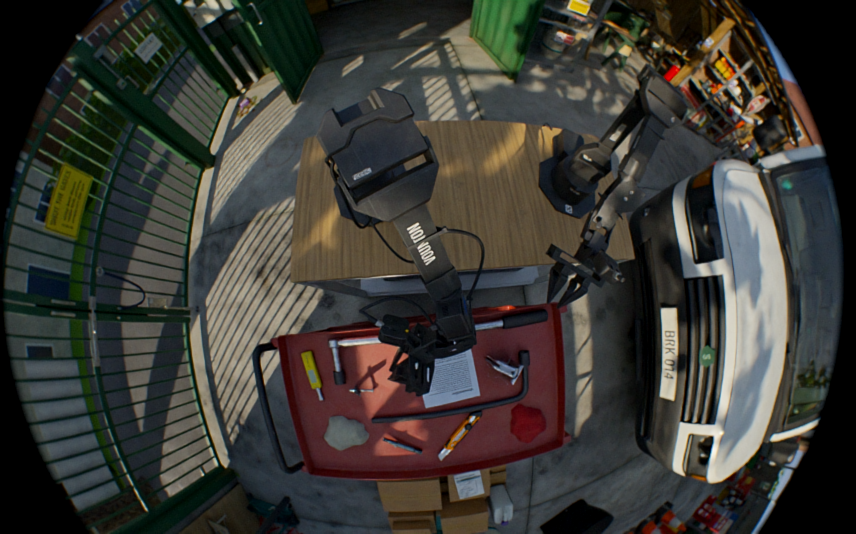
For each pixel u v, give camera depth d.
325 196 0.615
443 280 0.313
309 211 0.610
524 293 1.475
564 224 0.600
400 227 0.264
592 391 1.368
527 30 1.115
